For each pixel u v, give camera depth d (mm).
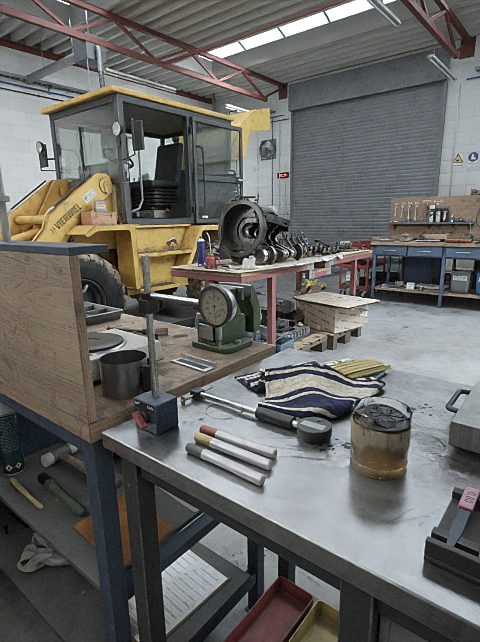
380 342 4272
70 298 703
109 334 1061
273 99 10821
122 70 9612
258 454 648
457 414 653
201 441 674
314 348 4046
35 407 887
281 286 7831
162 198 5257
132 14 6867
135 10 6794
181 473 605
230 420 759
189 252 4852
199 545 1417
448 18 6859
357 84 9242
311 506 530
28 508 1141
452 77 7491
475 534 471
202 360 1045
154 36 7473
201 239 3241
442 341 4266
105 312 1606
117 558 863
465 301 6186
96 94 4137
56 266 711
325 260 3822
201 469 612
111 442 712
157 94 10483
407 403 814
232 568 1322
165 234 4826
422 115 8718
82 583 1277
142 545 761
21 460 1305
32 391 880
